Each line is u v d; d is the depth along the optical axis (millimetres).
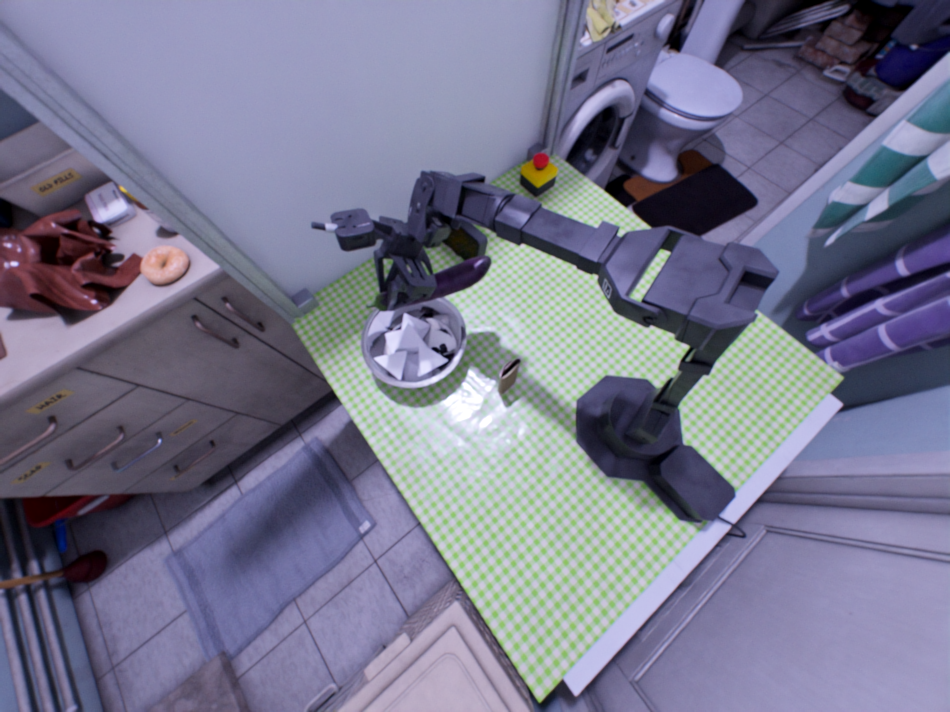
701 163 1890
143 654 1176
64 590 1243
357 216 422
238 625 1189
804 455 1010
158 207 454
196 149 466
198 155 472
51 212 737
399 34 518
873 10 1923
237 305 797
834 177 764
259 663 1154
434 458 660
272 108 486
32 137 728
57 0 318
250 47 425
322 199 640
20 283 591
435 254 836
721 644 806
